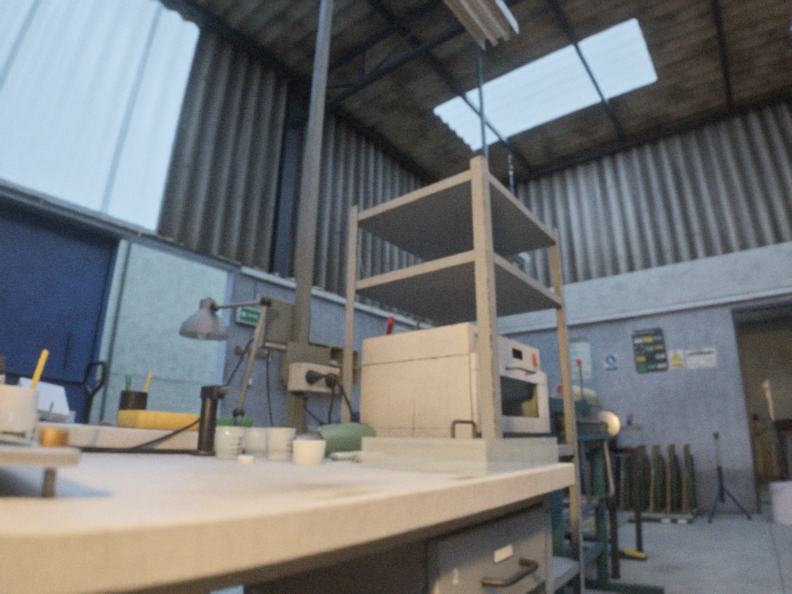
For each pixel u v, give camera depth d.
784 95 4.512
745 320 7.106
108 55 3.302
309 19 4.121
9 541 0.201
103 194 3.138
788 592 1.884
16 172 2.705
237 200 4.048
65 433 0.318
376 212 1.453
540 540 0.773
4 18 2.641
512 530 0.696
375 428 1.314
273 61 4.507
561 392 2.898
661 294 5.058
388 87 4.959
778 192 4.507
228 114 4.147
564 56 4.450
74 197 2.977
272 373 3.991
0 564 0.194
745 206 4.698
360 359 4.920
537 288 1.414
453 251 1.743
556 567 1.298
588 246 5.775
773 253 4.406
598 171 5.928
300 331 1.308
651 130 5.555
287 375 1.238
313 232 1.416
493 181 1.278
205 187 3.813
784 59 4.192
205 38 4.068
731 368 4.446
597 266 5.662
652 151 5.517
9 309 2.661
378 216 1.467
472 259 1.182
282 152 4.597
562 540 1.868
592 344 5.428
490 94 5.072
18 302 2.710
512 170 6.554
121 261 12.125
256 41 4.354
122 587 0.240
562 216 6.103
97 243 3.178
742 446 4.218
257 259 4.167
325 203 4.962
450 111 5.380
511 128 5.648
